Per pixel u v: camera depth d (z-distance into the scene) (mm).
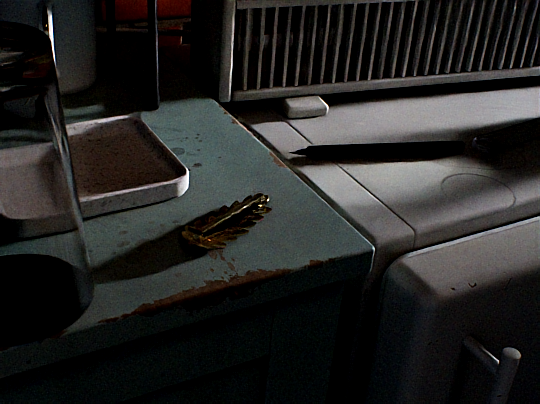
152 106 652
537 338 595
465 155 672
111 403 477
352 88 737
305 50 795
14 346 406
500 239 570
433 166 651
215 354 501
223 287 460
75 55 656
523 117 750
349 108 739
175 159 554
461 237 593
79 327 421
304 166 635
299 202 547
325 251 498
